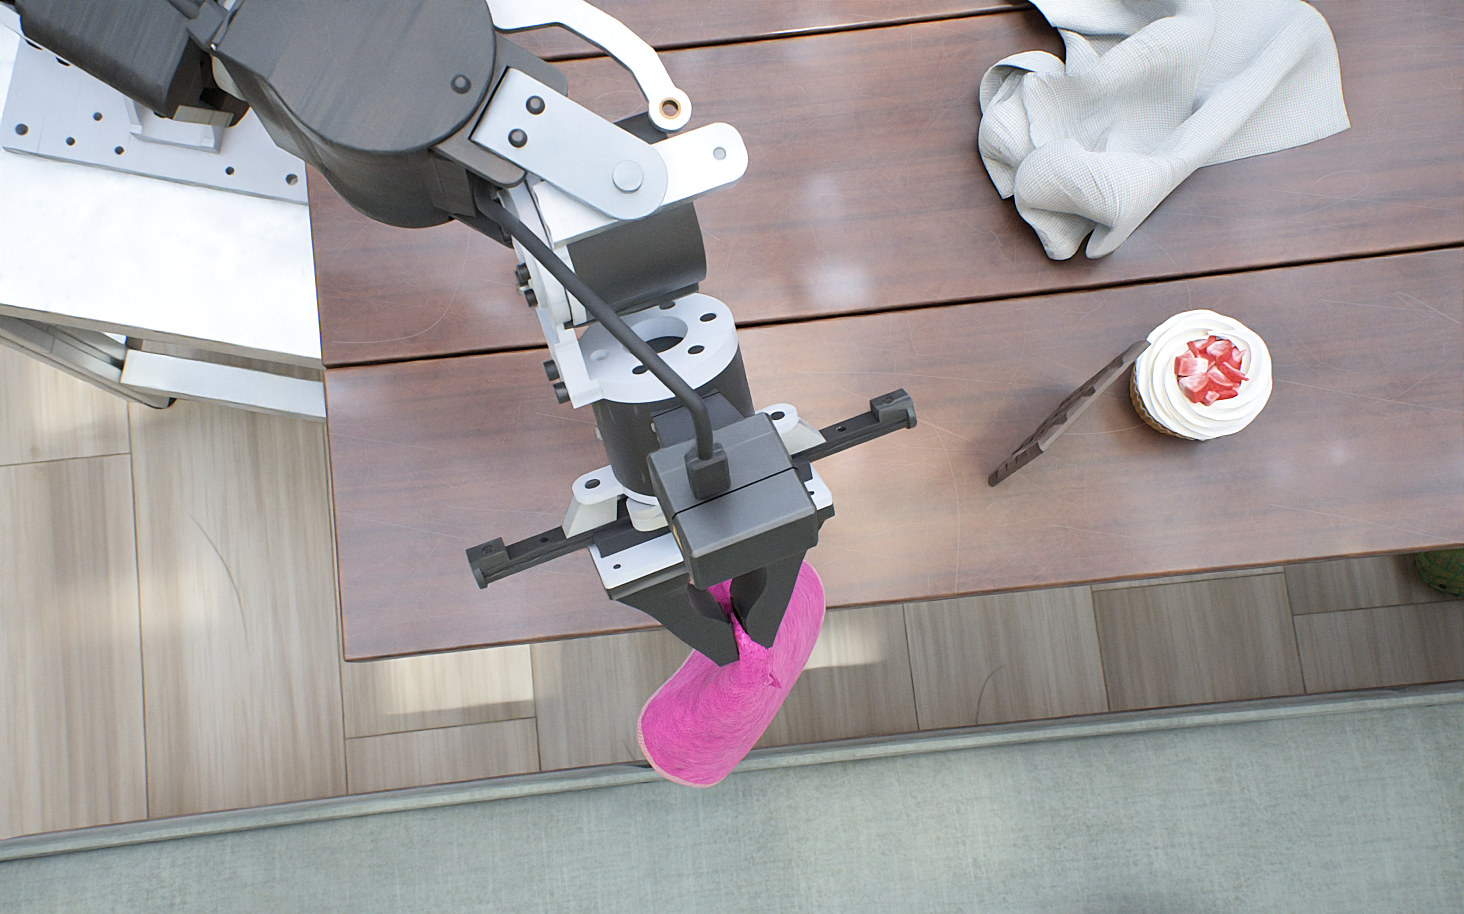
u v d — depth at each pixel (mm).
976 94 783
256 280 1052
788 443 522
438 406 760
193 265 1053
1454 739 1082
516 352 764
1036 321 767
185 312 1048
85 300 1049
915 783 1063
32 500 1508
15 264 1052
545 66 414
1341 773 1076
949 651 1489
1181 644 1491
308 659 1487
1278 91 780
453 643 744
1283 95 781
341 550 750
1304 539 752
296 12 404
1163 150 738
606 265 433
